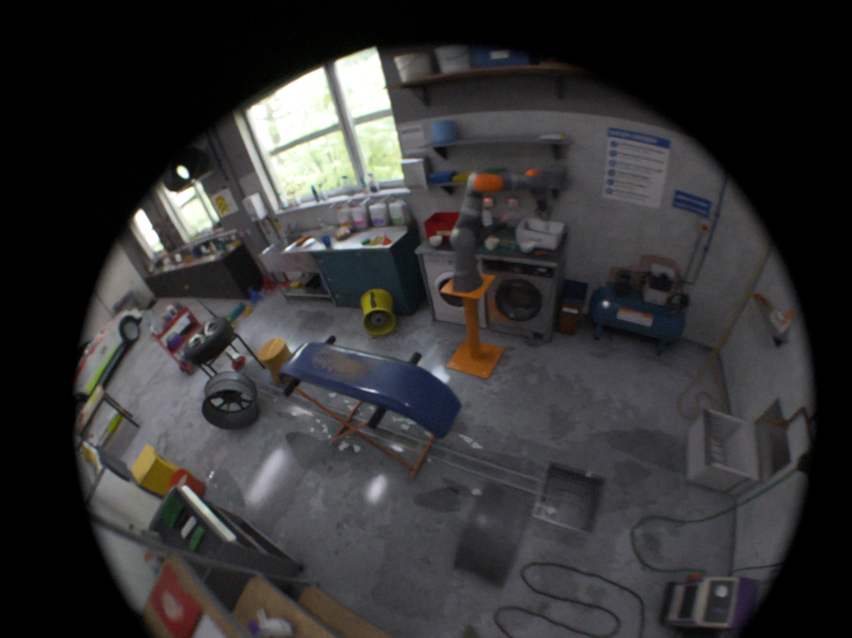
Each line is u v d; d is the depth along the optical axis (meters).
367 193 2.827
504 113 1.688
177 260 4.829
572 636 1.426
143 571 0.977
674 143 1.277
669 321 2.204
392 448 2.392
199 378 3.531
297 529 2.088
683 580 1.442
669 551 1.577
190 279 4.943
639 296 2.299
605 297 2.378
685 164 1.362
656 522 1.709
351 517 2.095
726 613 0.866
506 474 2.117
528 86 1.418
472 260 1.921
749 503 1.441
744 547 1.323
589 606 1.510
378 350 3.126
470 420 2.433
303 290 3.922
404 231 2.854
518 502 1.512
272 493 2.303
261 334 3.811
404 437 2.438
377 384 1.633
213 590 1.148
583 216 2.173
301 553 1.972
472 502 2.035
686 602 1.151
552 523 1.858
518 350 2.811
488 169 2.088
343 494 2.214
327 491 2.247
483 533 1.406
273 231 3.796
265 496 2.294
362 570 1.857
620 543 1.690
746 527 1.384
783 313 1.299
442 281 2.734
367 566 1.870
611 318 2.461
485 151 2.035
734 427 1.718
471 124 1.861
